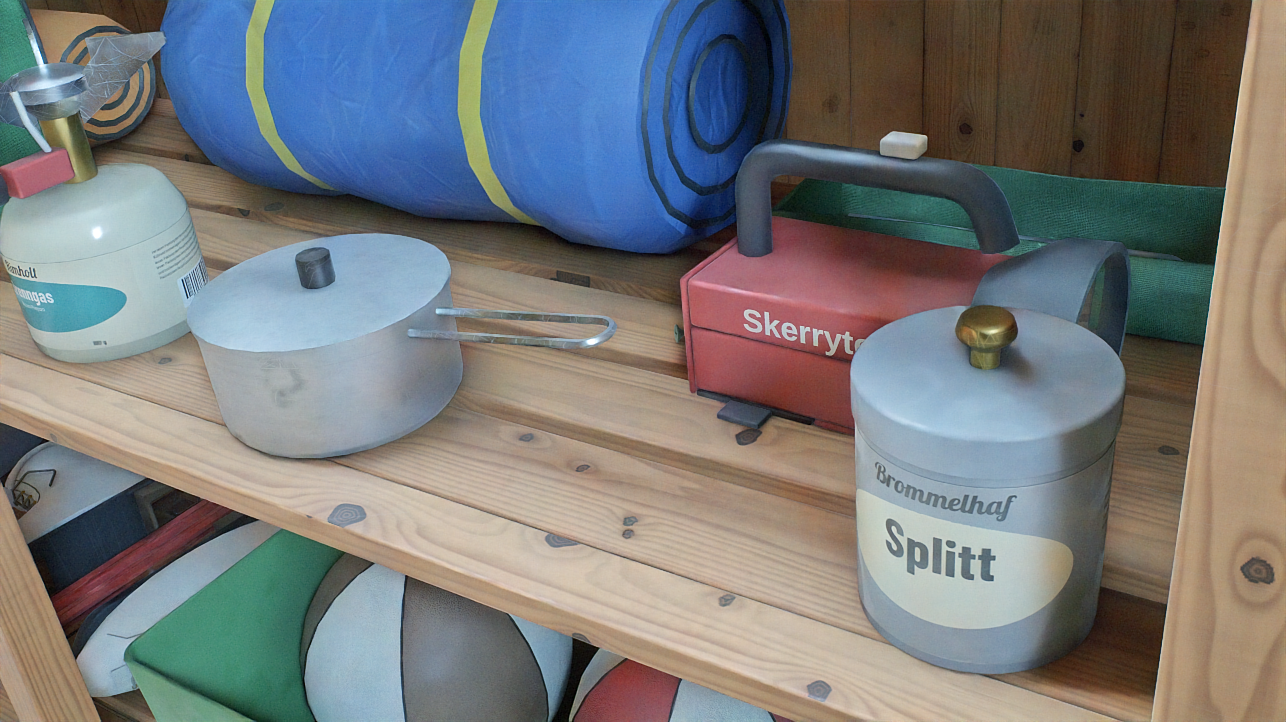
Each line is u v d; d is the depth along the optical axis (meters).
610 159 0.682
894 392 0.430
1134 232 0.718
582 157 0.681
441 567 0.544
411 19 0.733
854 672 0.462
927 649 0.458
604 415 0.635
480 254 0.825
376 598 0.914
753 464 0.584
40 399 0.709
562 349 0.717
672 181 0.715
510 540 0.552
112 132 1.094
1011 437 0.402
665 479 0.581
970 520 0.422
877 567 0.462
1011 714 0.437
